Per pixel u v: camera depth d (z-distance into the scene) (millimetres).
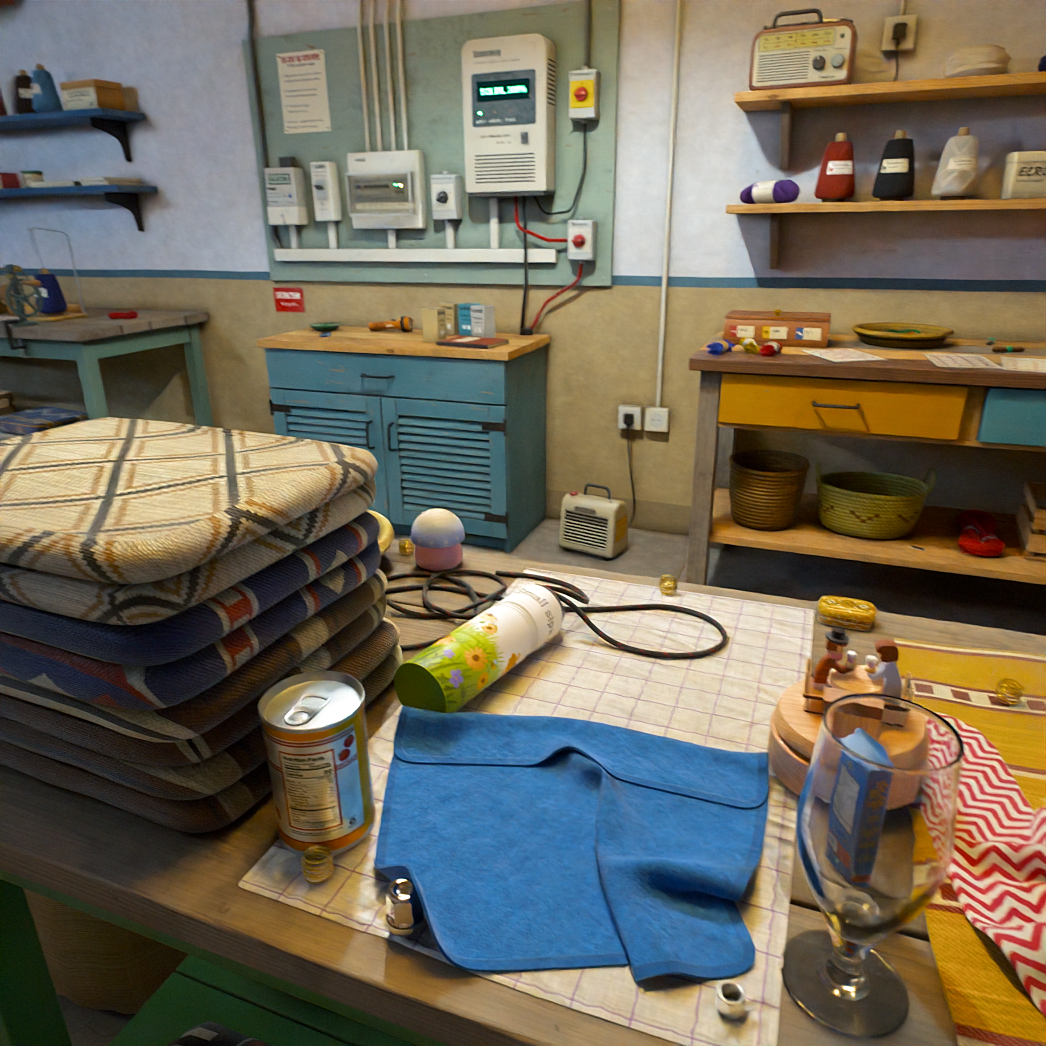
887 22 2234
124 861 560
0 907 752
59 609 519
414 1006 460
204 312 3474
